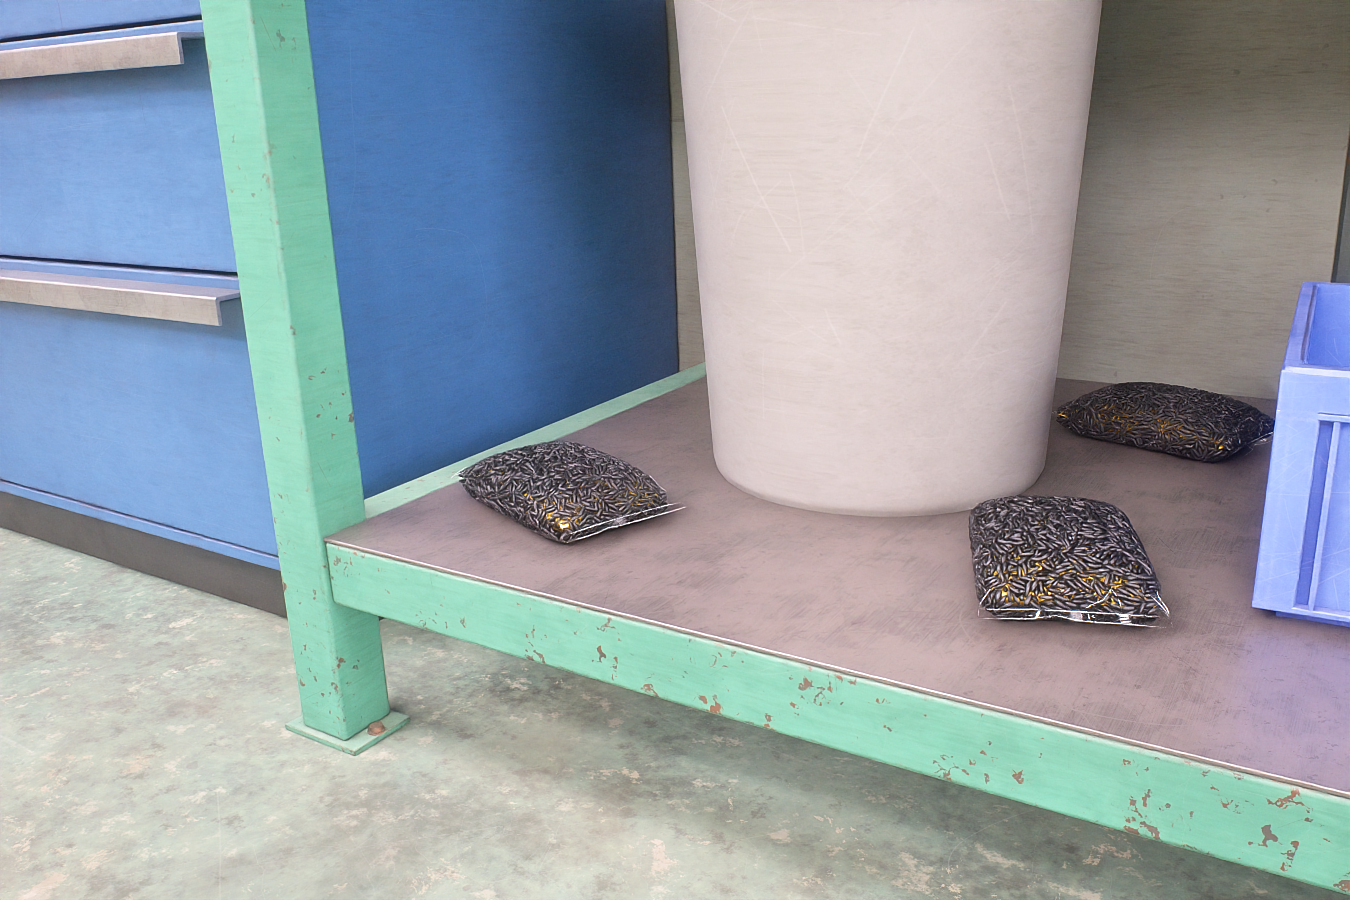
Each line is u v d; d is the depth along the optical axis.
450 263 1.108
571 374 1.293
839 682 0.630
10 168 1.117
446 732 0.908
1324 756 0.528
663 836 0.771
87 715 0.951
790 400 0.836
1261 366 1.118
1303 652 0.623
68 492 1.222
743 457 0.890
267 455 0.843
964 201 0.763
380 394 1.054
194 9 0.912
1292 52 1.033
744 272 0.830
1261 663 0.613
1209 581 0.715
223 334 1.003
